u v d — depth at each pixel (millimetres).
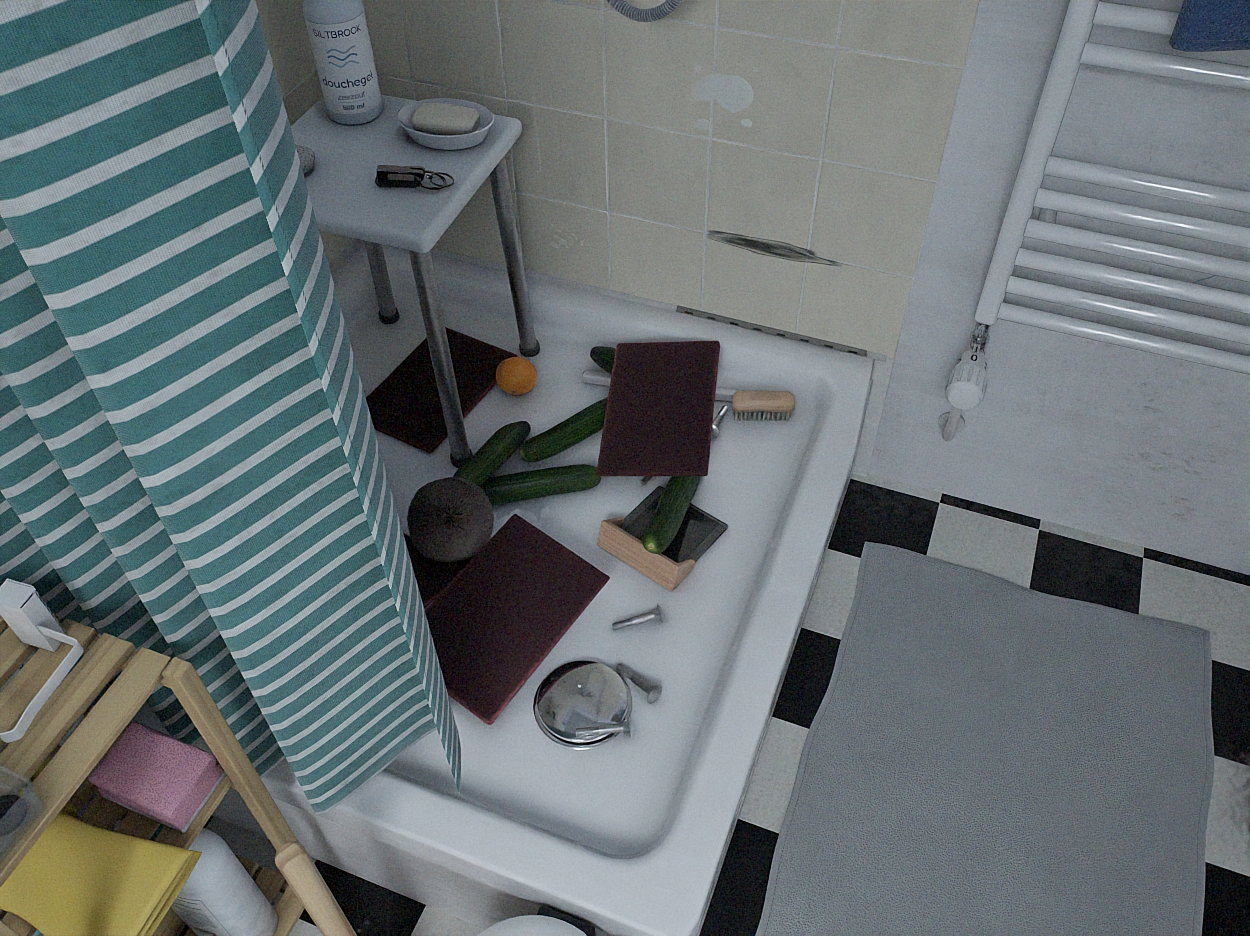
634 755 1177
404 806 1093
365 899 1286
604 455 1431
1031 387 1499
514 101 1469
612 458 1426
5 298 638
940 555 1627
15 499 813
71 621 889
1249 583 1584
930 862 1300
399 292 1725
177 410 673
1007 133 1253
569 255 1631
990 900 1268
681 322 1605
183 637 903
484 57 1435
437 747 1186
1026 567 1609
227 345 678
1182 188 1142
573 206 1560
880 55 1234
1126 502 1583
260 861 1319
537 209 1590
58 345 681
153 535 821
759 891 1287
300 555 834
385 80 1525
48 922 887
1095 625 1528
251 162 550
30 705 794
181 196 602
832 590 1585
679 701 1221
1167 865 1293
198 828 971
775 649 1214
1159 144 1197
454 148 1294
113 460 758
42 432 706
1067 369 1455
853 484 1726
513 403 1556
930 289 1446
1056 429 1535
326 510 830
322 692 950
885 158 1321
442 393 1377
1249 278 1183
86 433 729
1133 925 1246
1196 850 1305
